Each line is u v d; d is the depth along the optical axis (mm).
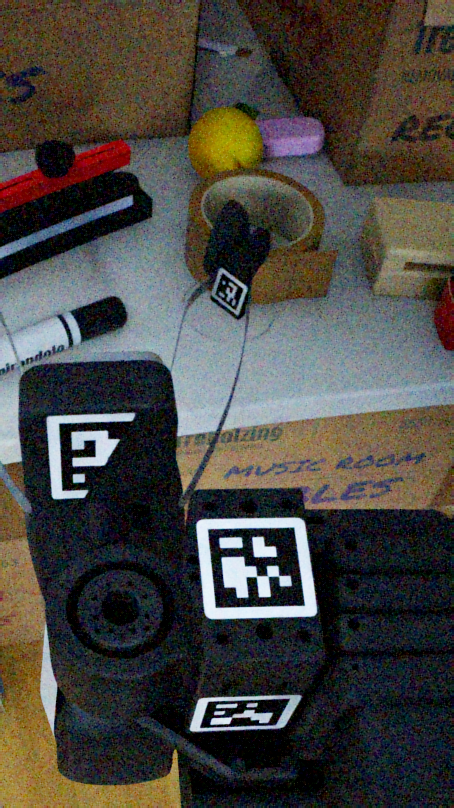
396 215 587
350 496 1014
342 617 241
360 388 600
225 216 400
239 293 406
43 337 591
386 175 647
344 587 245
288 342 612
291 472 954
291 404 601
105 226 635
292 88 685
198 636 247
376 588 244
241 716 277
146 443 302
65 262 637
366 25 536
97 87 620
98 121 653
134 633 262
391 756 234
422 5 499
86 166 579
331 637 243
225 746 292
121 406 287
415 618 240
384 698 234
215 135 598
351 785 247
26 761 1305
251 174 600
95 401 287
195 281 629
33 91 617
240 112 604
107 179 605
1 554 1093
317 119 660
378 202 591
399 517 258
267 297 615
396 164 636
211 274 408
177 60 602
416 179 654
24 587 1183
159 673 263
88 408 287
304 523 246
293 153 658
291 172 663
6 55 583
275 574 242
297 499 248
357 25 547
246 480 961
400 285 610
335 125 633
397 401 613
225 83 698
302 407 606
